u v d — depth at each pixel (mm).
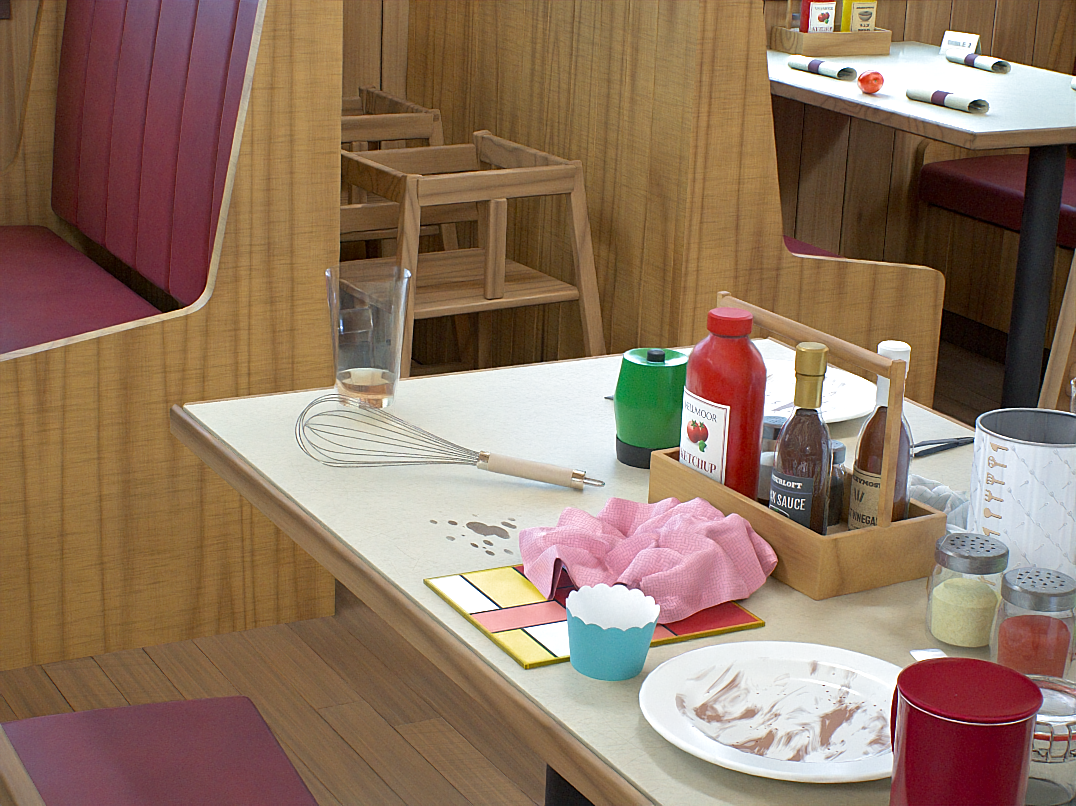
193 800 2000
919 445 2132
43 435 3260
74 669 3355
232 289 3342
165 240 3705
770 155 3768
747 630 1698
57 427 3267
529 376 2351
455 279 3821
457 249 4246
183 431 2169
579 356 4108
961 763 1272
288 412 2191
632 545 1742
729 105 3695
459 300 3680
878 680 1575
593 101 3954
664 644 1665
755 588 1764
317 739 3157
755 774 1422
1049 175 4343
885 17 5237
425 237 4660
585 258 3764
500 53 4257
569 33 4005
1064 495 1711
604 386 2326
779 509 1807
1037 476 1707
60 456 3283
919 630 1713
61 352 3235
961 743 1268
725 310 1880
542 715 1536
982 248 5252
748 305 1902
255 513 3475
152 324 3294
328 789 3010
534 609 1711
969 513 1773
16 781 1230
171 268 3683
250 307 3366
